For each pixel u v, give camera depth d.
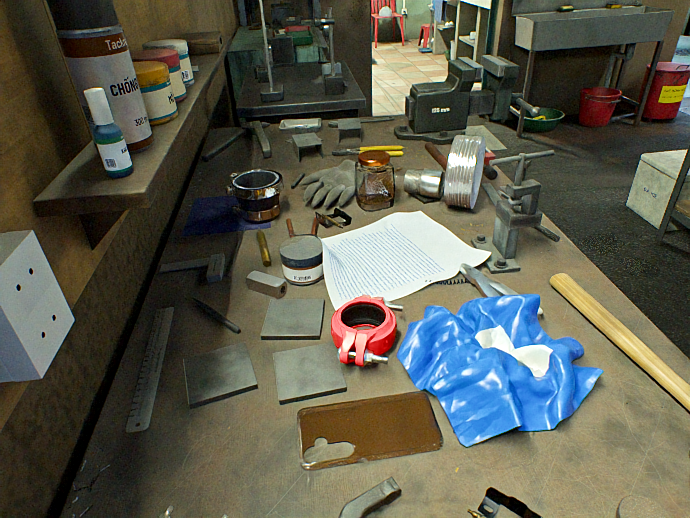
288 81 1.730
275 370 0.593
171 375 0.606
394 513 0.448
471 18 5.427
